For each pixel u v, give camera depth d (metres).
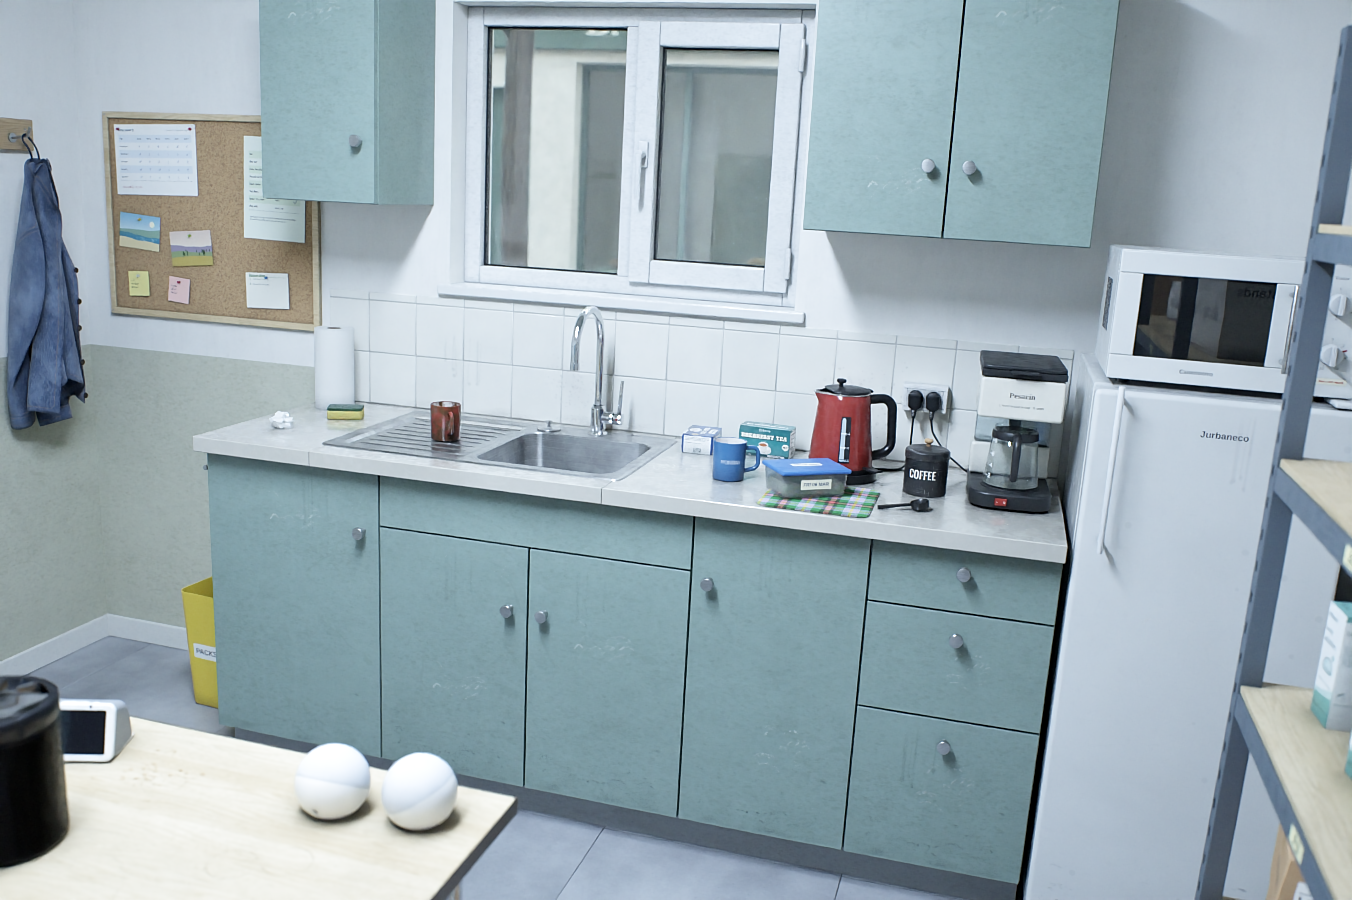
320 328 3.267
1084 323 2.832
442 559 2.798
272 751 1.695
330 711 2.984
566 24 3.126
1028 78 2.458
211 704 3.408
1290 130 2.621
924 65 2.511
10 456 3.418
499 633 2.795
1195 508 2.267
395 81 2.971
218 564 2.990
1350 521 1.338
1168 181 2.714
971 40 2.475
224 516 2.953
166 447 3.674
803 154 3.021
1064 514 2.749
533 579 2.740
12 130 3.268
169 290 3.537
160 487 3.713
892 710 2.566
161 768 1.628
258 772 1.634
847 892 2.672
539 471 2.715
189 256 3.494
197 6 3.331
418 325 3.332
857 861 2.727
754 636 2.612
